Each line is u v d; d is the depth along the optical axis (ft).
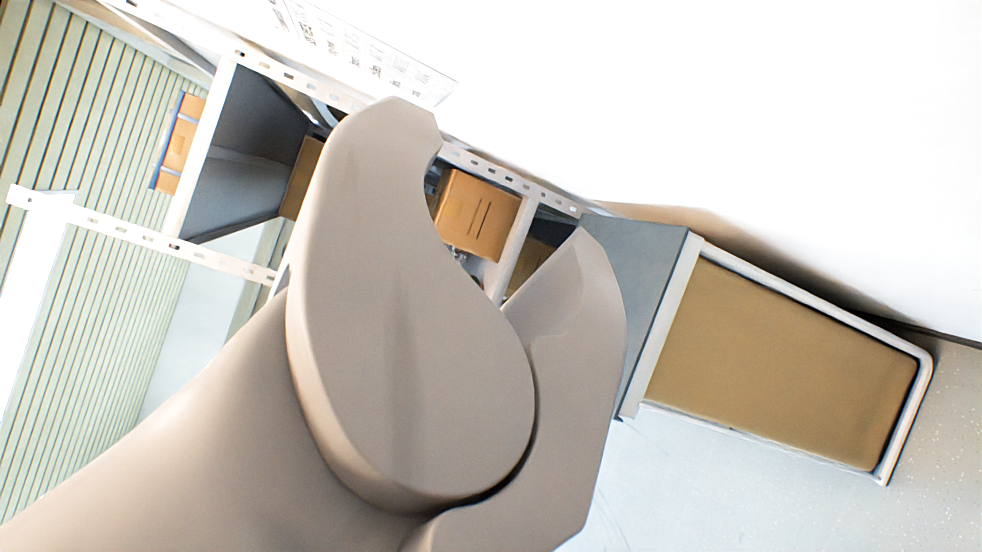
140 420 13.687
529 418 0.261
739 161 1.610
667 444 5.302
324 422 0.209
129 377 11.858
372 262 0.266
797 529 3.755
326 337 0.220
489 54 1.582
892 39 0.785
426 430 0.220
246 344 0.237
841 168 1.341
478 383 0.256
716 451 4.682
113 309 9.623
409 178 0.339
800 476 3.867
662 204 2.799
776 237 2.452
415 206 0.320
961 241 1.506
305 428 0.225
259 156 4.611
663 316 2.511
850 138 1.157
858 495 3.448
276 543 0.186
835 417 3.143
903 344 3.124
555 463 0.252
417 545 0.199
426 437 0.218
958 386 3.127
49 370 8.028
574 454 0.264
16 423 7.606
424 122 0.446
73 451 10.134
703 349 2.717
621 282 2.841
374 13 1.644
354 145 0.328
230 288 13.863
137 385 12.652
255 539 0.182
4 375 6.871
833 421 3.144
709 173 1.869
